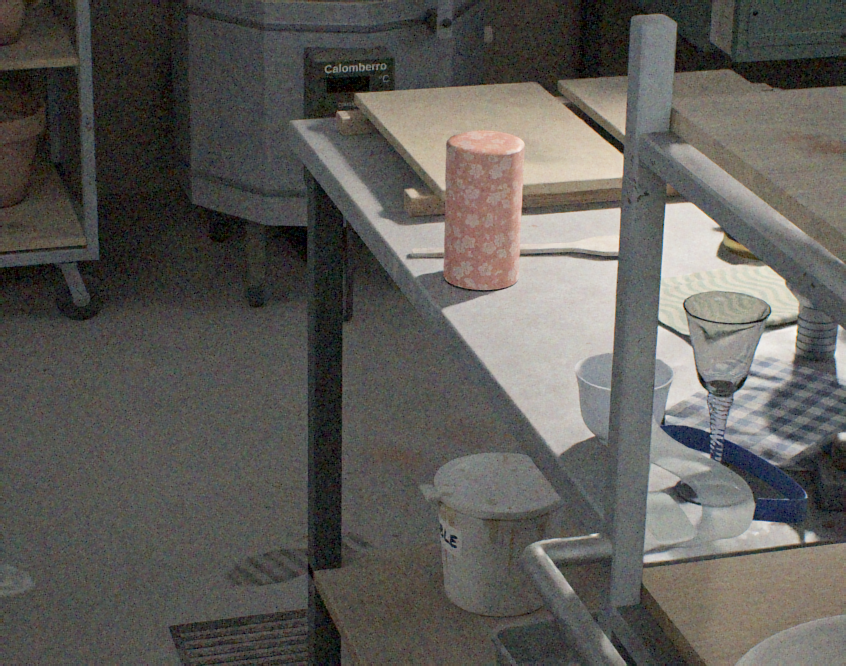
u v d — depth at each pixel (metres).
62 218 4.575
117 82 5.182
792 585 1.676
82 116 4.379
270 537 3.700
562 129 2.793
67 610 3.465
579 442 2.045
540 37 5.438
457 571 3.026
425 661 2.922
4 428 4.071
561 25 5.441
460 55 4.540
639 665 1.628
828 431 2.074
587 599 3.082
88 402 4.183
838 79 5.712
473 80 4.646
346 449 4.016
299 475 3.916
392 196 2.668
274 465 3.950
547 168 2.650
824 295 1.280
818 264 1.303
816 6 4.516
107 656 3.340
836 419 2.099
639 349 1.596
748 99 1.555
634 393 1.609
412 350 4.442
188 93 4.552
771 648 1.541
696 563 1.706
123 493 3.838
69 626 3.420
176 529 3.720
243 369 4.339
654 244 1.568
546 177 2.619
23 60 4.310
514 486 3.025
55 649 3.356
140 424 4.098
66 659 3.330
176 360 4.373
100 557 3.625
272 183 4.481
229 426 4.097
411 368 4.359
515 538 2.974
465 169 2.339
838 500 1.921
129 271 4.814
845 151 1.448
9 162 4.571
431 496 2.990
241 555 3.641
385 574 3.137
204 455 3.982
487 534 2.971
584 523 1.956
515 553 2.985
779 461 2.013
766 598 1.657
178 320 4.563
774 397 2.142
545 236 2.550
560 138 2.759
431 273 2.434
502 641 2.889
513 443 4.053
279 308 4.634
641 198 1.551
